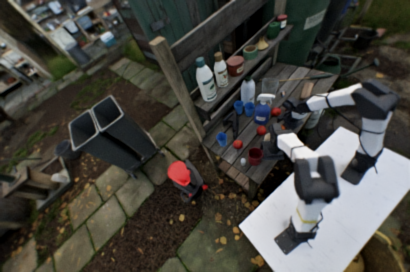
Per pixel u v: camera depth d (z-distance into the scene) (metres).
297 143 0.502
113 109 1.777
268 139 0.956
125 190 1.962
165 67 0.614
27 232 2.008
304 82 1.150
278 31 0.946
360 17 2.450
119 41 5.399
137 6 0.958
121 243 1.618
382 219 0.606
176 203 1.697
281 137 0.568
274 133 0.626
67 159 2.604
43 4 5.117
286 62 1.661
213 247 1.385
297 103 0.777
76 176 2.332
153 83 3.226
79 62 4.992
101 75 4.183
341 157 0.766
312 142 1.669
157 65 3.633
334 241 0.608
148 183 1.929
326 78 1.116
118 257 1.550
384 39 2.205
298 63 1.685
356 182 0.686
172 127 2.361
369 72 1.967
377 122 0.513
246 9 0.789
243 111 1.153
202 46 0.704
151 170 2.025
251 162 0.879
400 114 1.587
